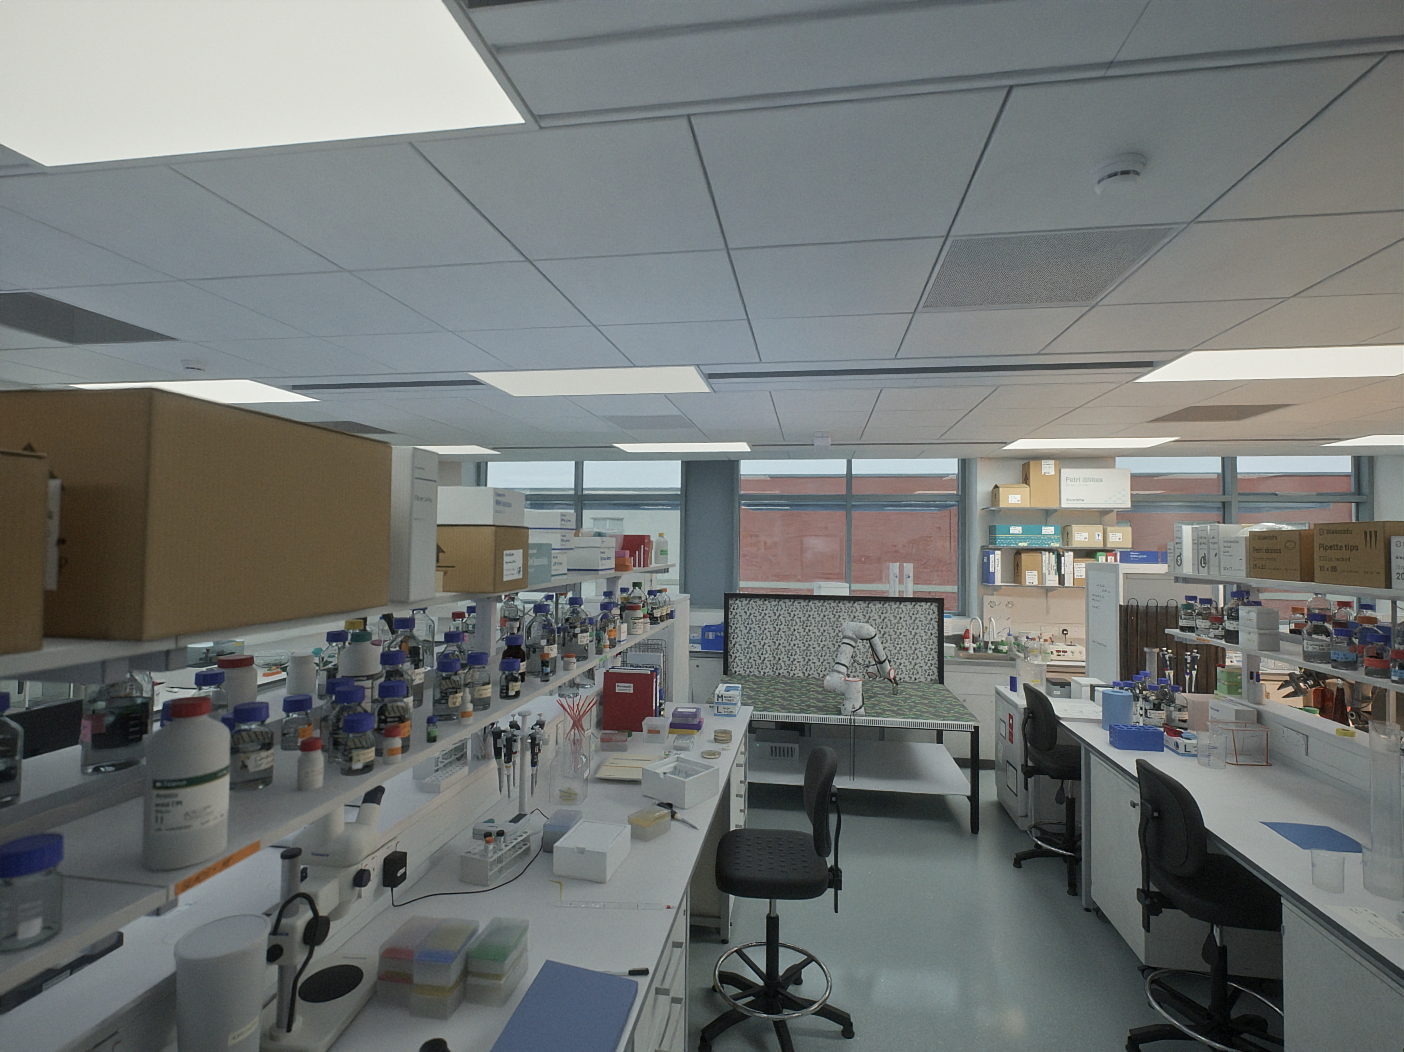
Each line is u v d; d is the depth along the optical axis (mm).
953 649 5738
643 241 1856
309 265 2048
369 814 1446
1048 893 3598
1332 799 2592
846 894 3562
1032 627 6180
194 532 832
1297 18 1048
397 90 1246
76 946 729
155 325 2648
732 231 1790
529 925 1678
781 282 2135
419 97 1265
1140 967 2888
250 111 1312
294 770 1253
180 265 2060
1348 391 3503
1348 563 2284
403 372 3397
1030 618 6241
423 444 5901
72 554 785
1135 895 2931
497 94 1253
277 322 2597
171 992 1165
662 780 2484
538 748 2184
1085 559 5937
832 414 4304
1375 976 1680
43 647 720
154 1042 1137
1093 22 1061
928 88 1219
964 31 1083
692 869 1984
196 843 887
